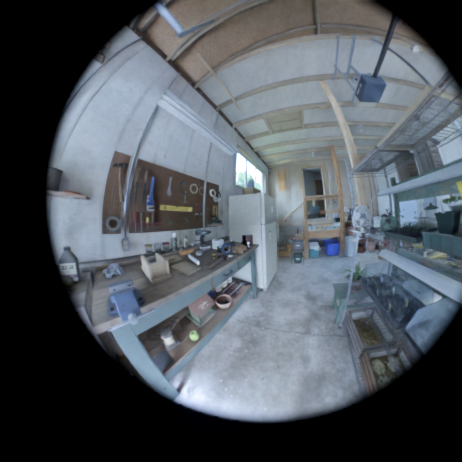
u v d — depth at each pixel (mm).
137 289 256
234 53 996
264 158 3916
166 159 933
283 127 2368
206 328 537
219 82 1117
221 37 681
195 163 1356
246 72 1110
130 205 559
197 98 1223
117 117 353
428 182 208
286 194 4436
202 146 1466
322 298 1165
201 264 772
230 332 684
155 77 536
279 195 4524
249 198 1749
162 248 817
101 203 329
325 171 4031
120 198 452
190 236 1202
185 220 1110
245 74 1142
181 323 503
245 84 1325
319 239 3806
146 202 693
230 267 922
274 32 774
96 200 291
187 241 1083
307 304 1107
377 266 1496
